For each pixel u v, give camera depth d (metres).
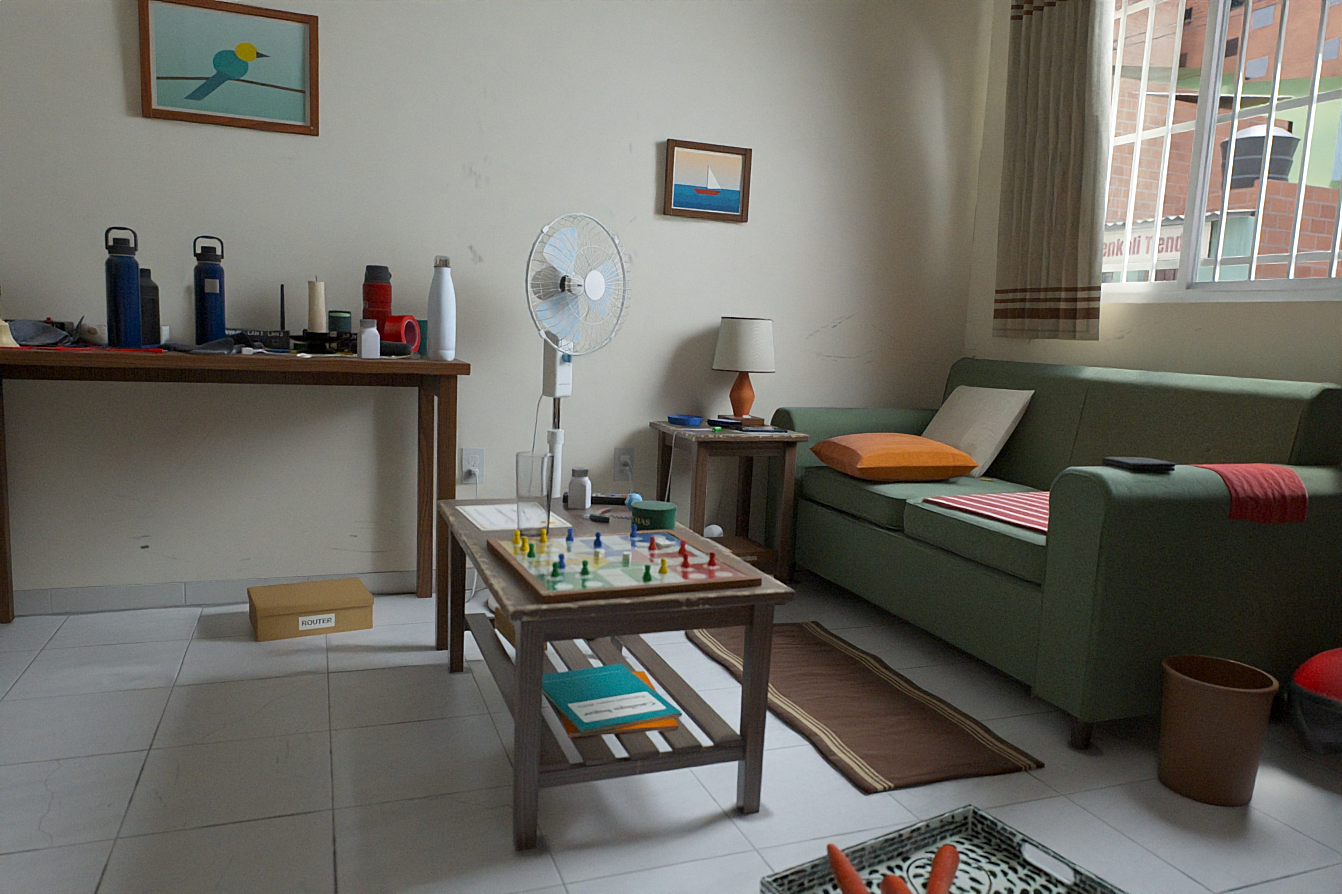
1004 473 2.999
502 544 1.786
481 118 2.785
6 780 1.663
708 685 2.258
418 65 2.701
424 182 2.752
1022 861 1.520
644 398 3.097
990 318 3.395
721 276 3.135
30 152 2.397
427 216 2.769
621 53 2.908
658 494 3.082
